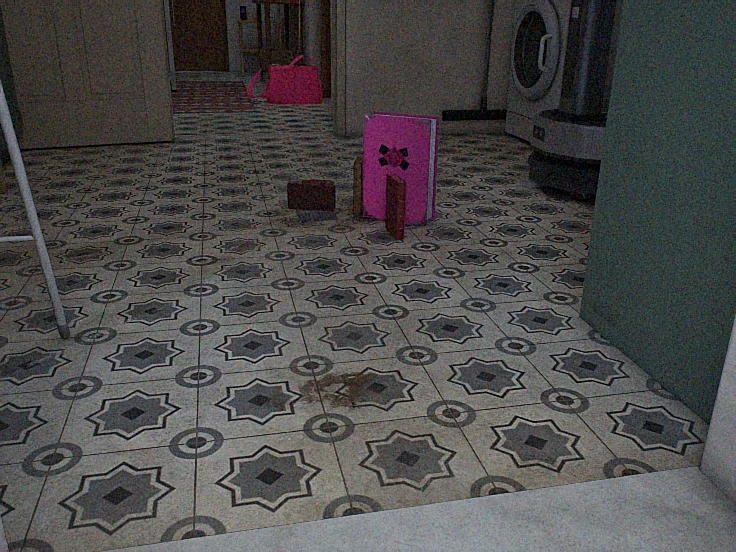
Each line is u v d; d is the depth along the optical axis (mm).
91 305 1460
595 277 1364
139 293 1525
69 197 2284
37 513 860
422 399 1124
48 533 827
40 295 1507
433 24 3356
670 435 1038
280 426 1046
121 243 1846
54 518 852
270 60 5072
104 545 810
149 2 2995
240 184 2485
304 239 1899
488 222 2077
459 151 3129
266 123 3820
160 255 1761
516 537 830
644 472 953
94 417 1062
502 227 2031
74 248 1803
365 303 1490
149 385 1154
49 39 2903
